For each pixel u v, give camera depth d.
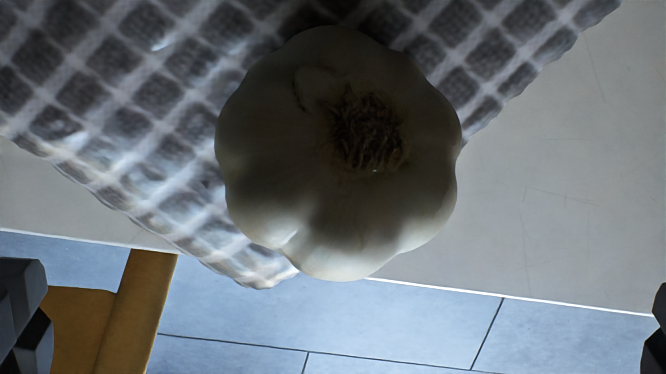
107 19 0.161
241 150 0.140
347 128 0.142
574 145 0.264
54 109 0.171
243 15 0.160
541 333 1.401
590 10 0.169
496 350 1.423
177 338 1.374
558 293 0.305
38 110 0.172
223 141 0.142
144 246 0.283
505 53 0.172
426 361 1.433
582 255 0.293
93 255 1.256
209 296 1.318
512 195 0.276
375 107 0.146
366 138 0.142
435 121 0.151
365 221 0.142
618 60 0.246
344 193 0.142
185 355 1.400
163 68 0.167
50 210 0.272
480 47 0.171
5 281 0.090
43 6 0.160
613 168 0.270
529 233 0.286
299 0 0.159
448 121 0.154
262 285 0.211
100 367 0.456
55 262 1.262
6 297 0.087
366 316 1.360
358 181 0.143
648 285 0.304
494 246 0.289
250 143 0.139
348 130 0.141
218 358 1.408
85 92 0.169
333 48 0.147
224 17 0.160
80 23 0.161
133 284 0.497
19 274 0.091
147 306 0.490
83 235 0.279
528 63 0.175
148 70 0.167
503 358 1.436
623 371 1.470
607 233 0.288
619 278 0.301
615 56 0.245
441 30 0.168
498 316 1.372
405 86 0.151
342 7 0.160
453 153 0.156
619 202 0.279
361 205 0.142
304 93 0.143
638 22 0.239
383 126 0.145
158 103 0.171
